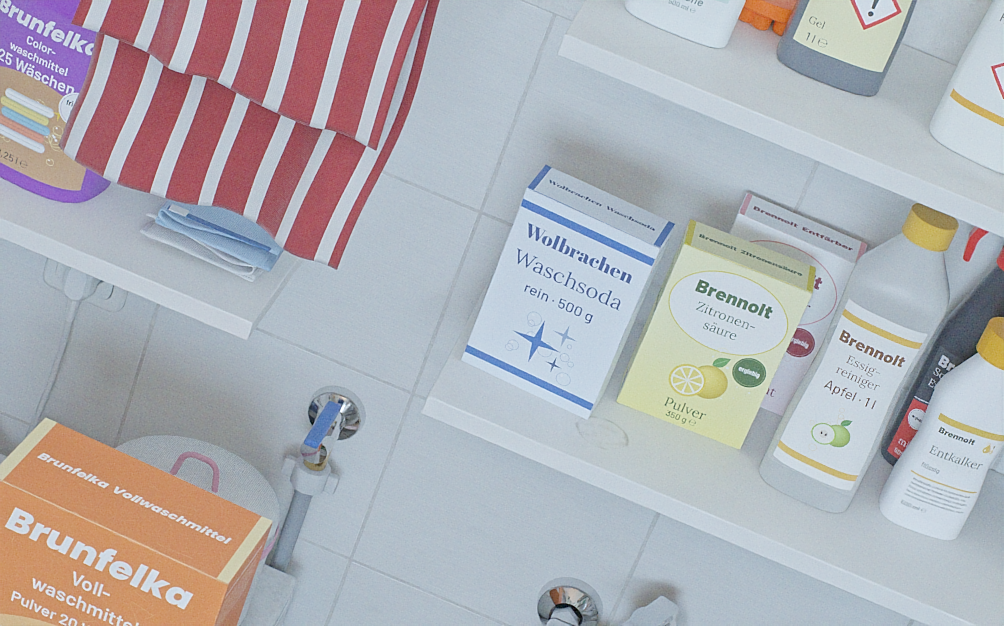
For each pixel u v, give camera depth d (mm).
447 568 2245
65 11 1851
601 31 1733
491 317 1905
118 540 1784
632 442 1912
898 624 2161
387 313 2136
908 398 1995
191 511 1832
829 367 1867
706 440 1952
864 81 1783
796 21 1778
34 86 1888
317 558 2274
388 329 2143
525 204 1854
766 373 1918
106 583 1804
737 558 2168
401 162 2064
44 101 1890
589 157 2022
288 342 2173
